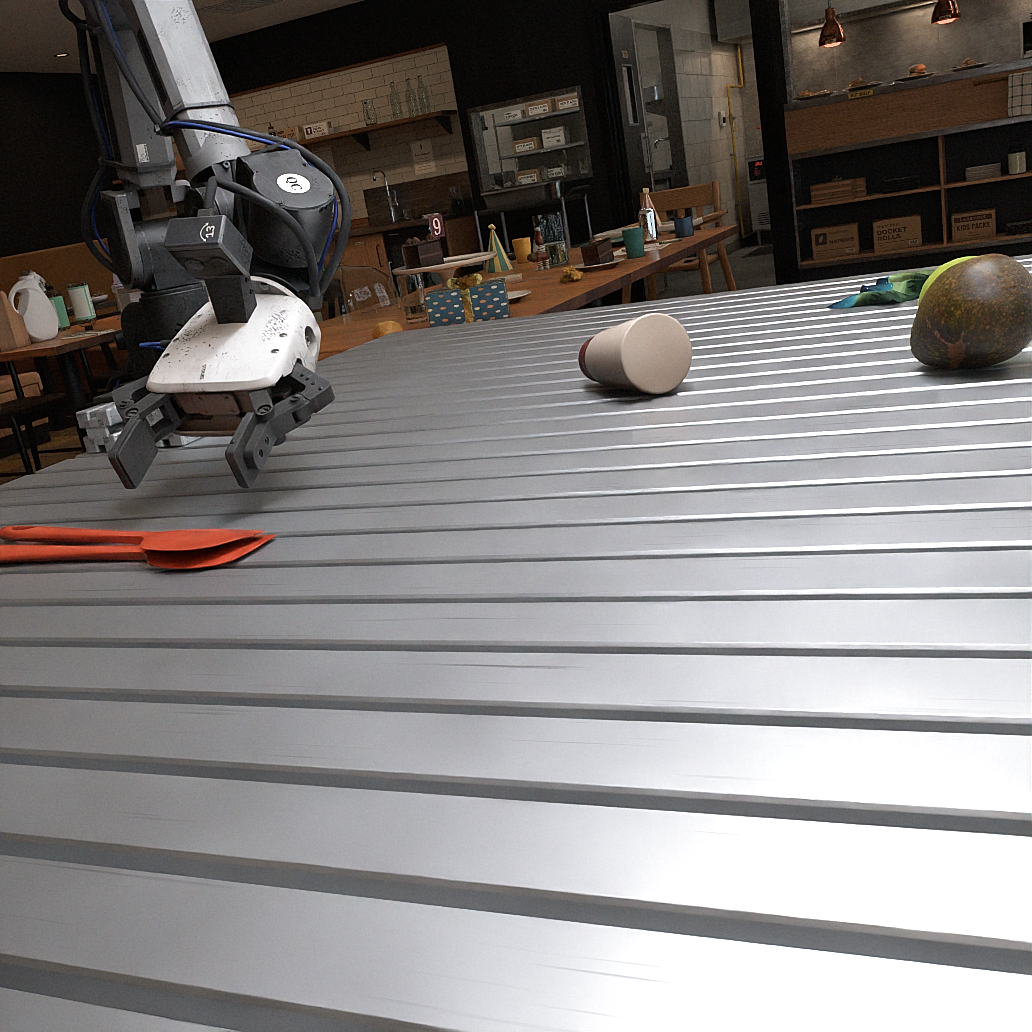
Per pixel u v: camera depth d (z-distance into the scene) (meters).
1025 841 0.271
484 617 0.472
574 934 0.266
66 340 4.464
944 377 0.752
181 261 0.738
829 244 7.514
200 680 0.458
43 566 0.674
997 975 0.231
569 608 0.466
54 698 0.480
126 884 0.320
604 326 1.277
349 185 9.199
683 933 0.271
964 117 6.909
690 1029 0.231
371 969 0.266
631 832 0.302
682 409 0.800
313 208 0.775
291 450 0.889
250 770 0.379
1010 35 10.639
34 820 0.366
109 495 0.841
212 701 0.445
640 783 0.325
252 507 0.728
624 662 0.406
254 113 9.338
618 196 8.300
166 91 0.863
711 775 0.323
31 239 9.174
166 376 0.748
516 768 0.346
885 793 0.300
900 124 7.068
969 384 0.723
